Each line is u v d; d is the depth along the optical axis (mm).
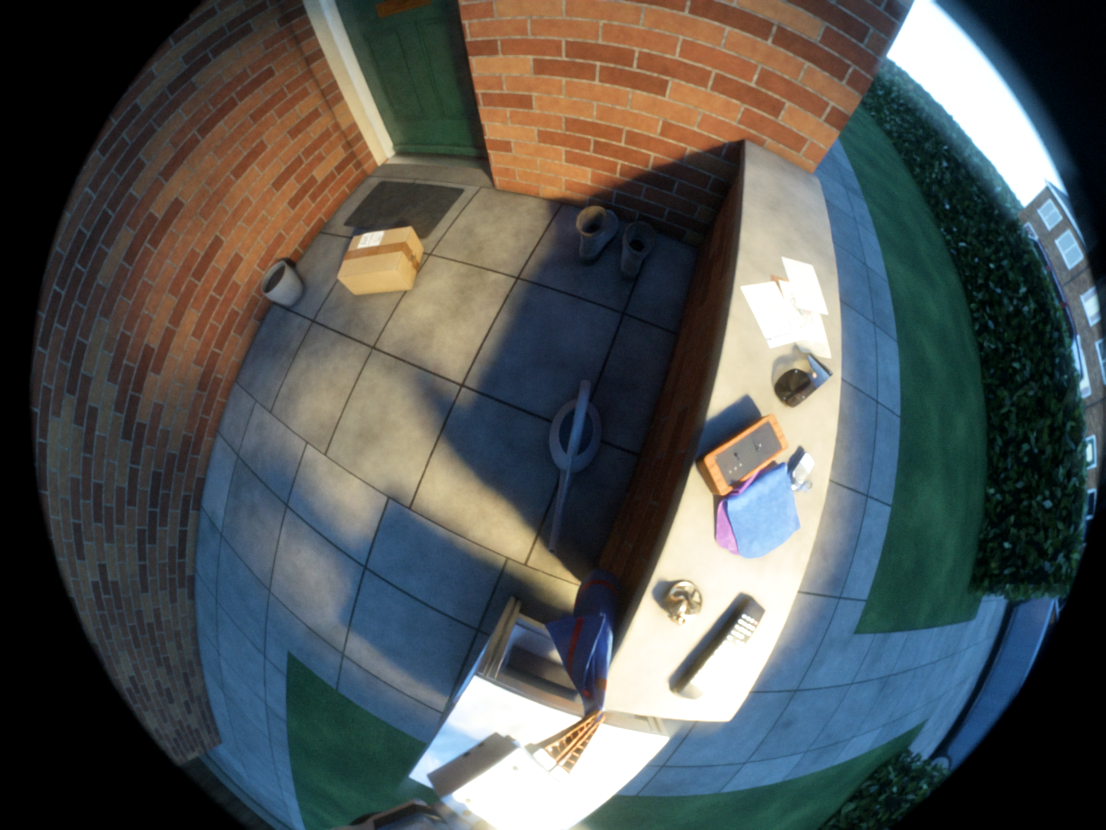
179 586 606
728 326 492
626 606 500
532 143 988
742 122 622
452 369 1061
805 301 509
